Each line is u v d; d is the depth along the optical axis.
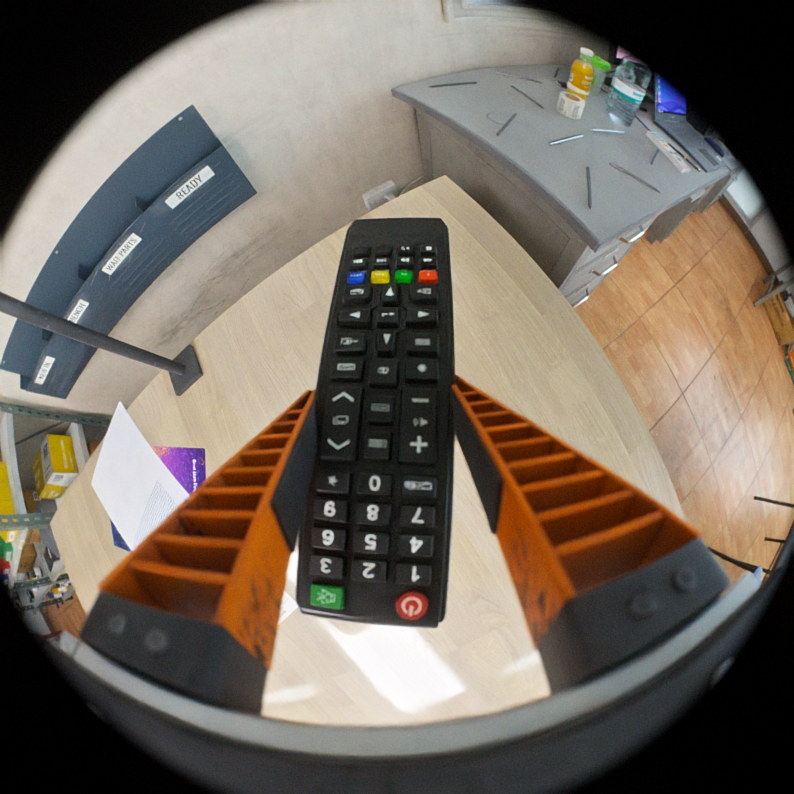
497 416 0.086
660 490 0.341
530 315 0.397
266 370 0.435
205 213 0.635
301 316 0.438
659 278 1.123
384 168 0.911
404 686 0.354
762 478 0.880
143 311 0.823
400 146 0.841
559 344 0.387
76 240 0.430
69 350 0.614
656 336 1.101
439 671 0.352
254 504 0.065
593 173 0.461
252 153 0.606
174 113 0.356
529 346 0.393
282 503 0.066
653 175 0.442
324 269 0.443
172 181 0.524
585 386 0.376
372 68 0.498
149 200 0.522
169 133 0.395
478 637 0.353
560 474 0.065
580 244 0.513
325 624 0.382
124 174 0.402
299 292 0.444
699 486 0.984
